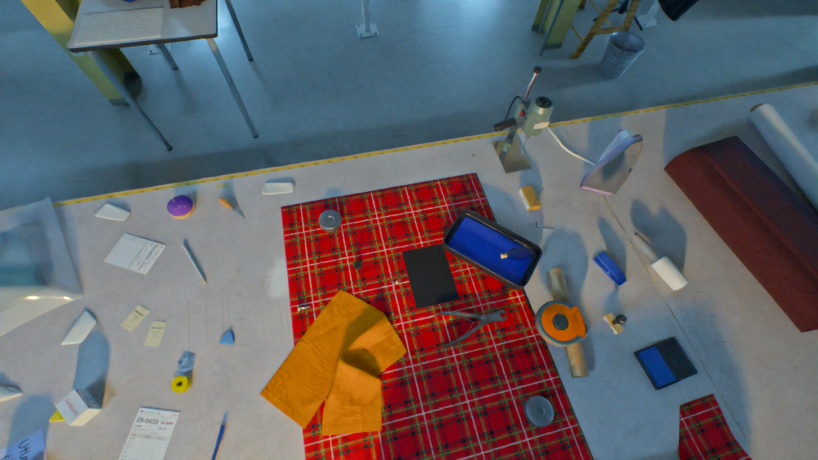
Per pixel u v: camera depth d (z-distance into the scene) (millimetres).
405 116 2692
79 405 891
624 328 1084
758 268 1125
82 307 1047
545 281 1145
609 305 1116
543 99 1117
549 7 3042
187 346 1009
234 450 899
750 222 1139
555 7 2981
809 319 1037
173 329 1029
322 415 941
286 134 2562
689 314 1113
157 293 1075
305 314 1063
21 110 2565
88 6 1893
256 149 2489
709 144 1273
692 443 947
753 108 1498
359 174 1310
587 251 1201
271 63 2903
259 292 1090
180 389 940
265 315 1058
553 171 1353
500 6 3404
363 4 2924
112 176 2337
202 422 924
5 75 2719
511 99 2823
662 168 1382
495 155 1378
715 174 1214
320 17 3211
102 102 2632
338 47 3029
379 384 975
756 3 3611
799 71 3134
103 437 900
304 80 2827
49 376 959
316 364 997
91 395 942
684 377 1021
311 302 1080
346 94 2774
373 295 1098
